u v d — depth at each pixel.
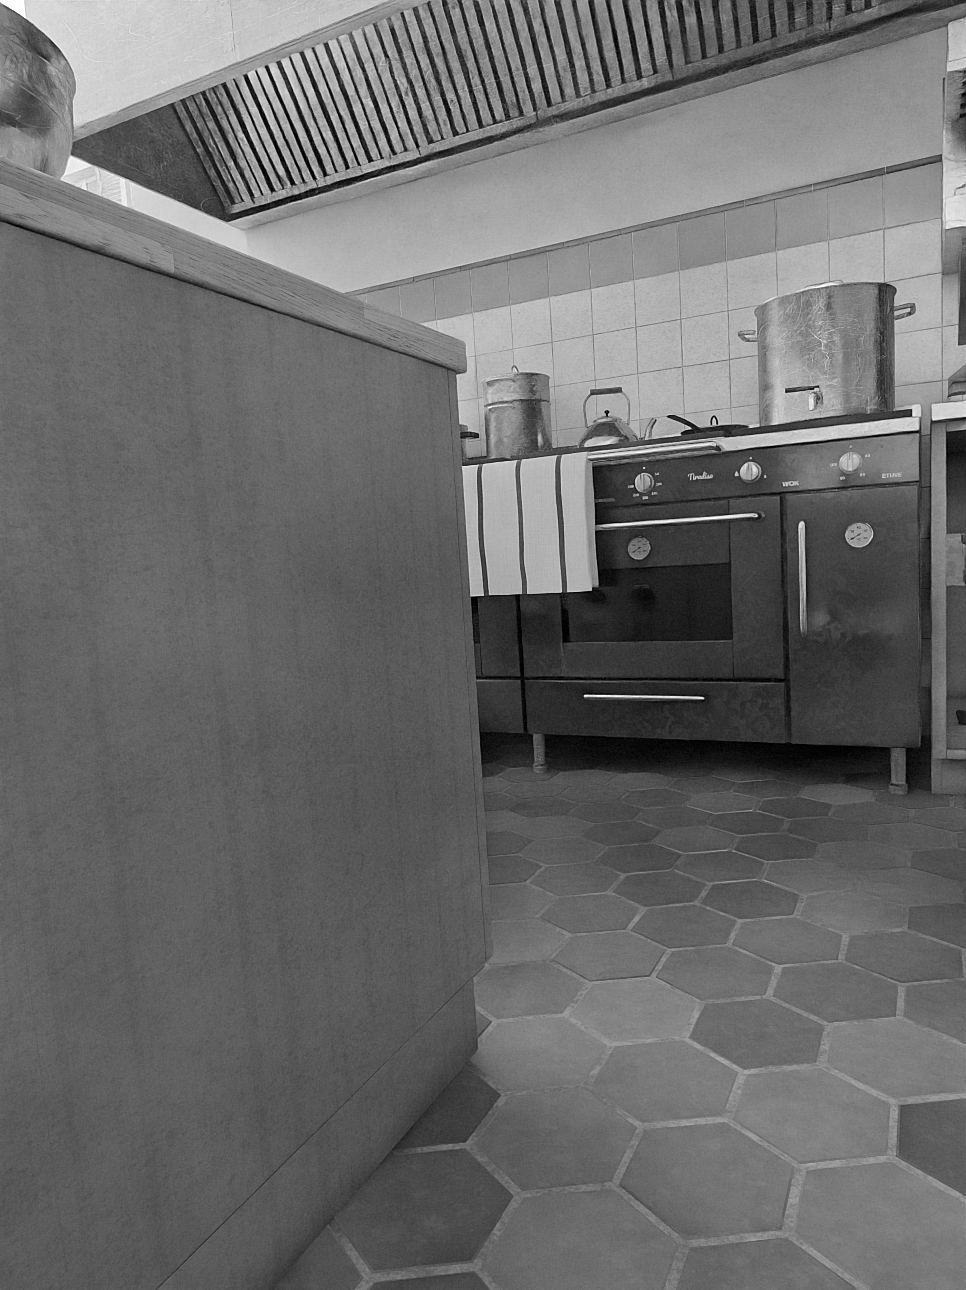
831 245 2.617
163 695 0.667
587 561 2.192
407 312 3.276
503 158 3.037
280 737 0.788
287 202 3.335
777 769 2.401
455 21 2.746
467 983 1.106
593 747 2.806
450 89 2.892
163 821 0.667
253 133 3.209
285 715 0.794
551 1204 0.856
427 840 1.018
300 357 0.814
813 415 2.087
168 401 0.672
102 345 0.619
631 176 2.853
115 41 2.566
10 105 0.600
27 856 0.566
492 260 3.097
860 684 2.044
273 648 0.780
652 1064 1.076
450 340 1.063
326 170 3.342
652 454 2.099
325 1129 0.845
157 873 0.661
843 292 2.033
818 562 2.050
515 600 2.411
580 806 2.173
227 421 0.729
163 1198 0.666
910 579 1.968
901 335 2.567
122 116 2.623
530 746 2.879
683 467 2.160
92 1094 0.610
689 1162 0.902
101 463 0.618
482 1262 0.793
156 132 3.155
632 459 2.198
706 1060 1.078
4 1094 0.552
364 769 0.905
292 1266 0.800
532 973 1.327
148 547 0.655
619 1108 0.998
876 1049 1.078
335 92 3.006
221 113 3.193
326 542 0.849
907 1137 0.919
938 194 2.480
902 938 1.366
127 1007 0.636
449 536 1.067
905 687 2.002
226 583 0.727
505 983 1.302
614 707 2.323
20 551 0.562
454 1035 1.075
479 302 3.142
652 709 2.277
